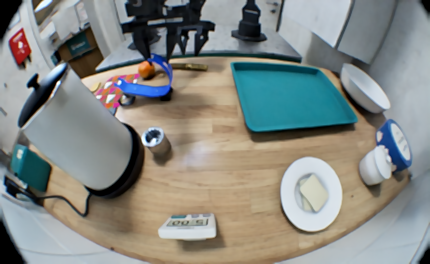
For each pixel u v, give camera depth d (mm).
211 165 258
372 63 389
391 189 191
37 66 384
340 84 449
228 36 655
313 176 228
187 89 379
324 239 167
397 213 89
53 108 75
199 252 169
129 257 146
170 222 161
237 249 174
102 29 1150
